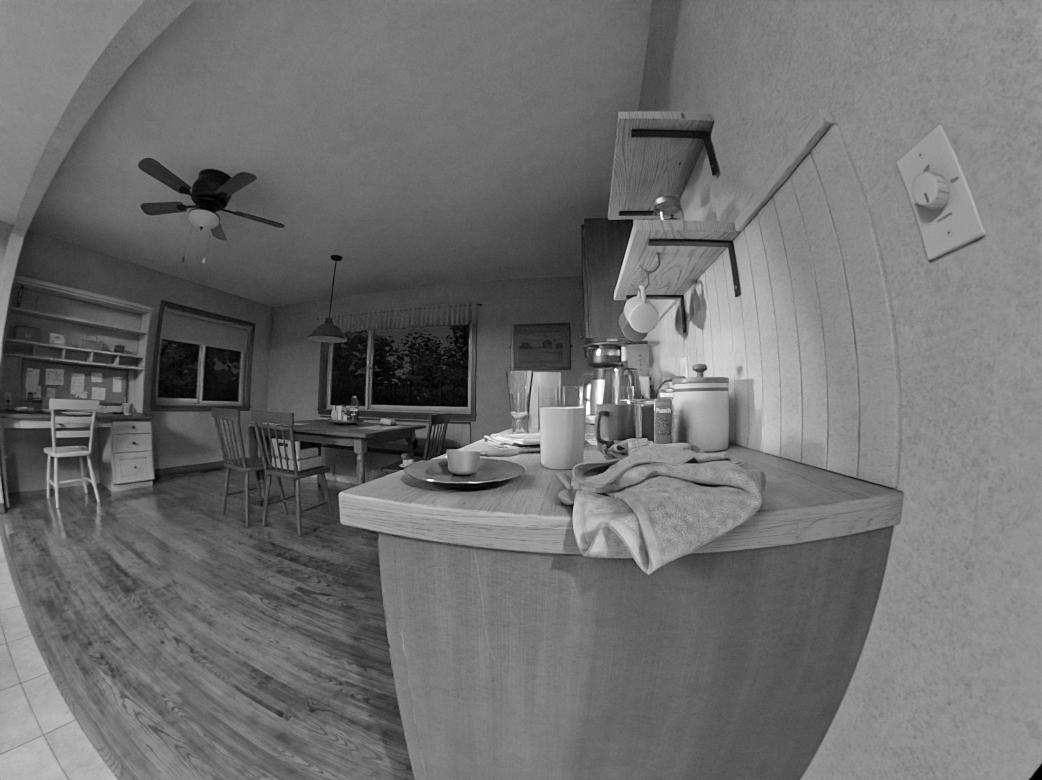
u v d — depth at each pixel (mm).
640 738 248
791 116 342
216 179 1489
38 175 640
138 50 451
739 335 631
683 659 253
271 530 2003
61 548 870
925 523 178
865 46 163
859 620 213
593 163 1792
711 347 795
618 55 1027
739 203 579
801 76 287
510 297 3867
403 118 1404
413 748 295
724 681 240
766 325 517
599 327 1860
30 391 1333
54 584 618
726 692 237
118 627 641
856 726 159
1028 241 75
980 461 129
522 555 295
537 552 292
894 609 184
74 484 1690
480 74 1164
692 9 518
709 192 724
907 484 211
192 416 3230
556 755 262
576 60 1076
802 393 412
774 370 495
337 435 2398
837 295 323
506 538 289
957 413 158
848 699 191
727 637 247
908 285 212
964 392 151
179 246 2298
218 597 1101
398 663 309
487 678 289
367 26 856
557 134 1560
